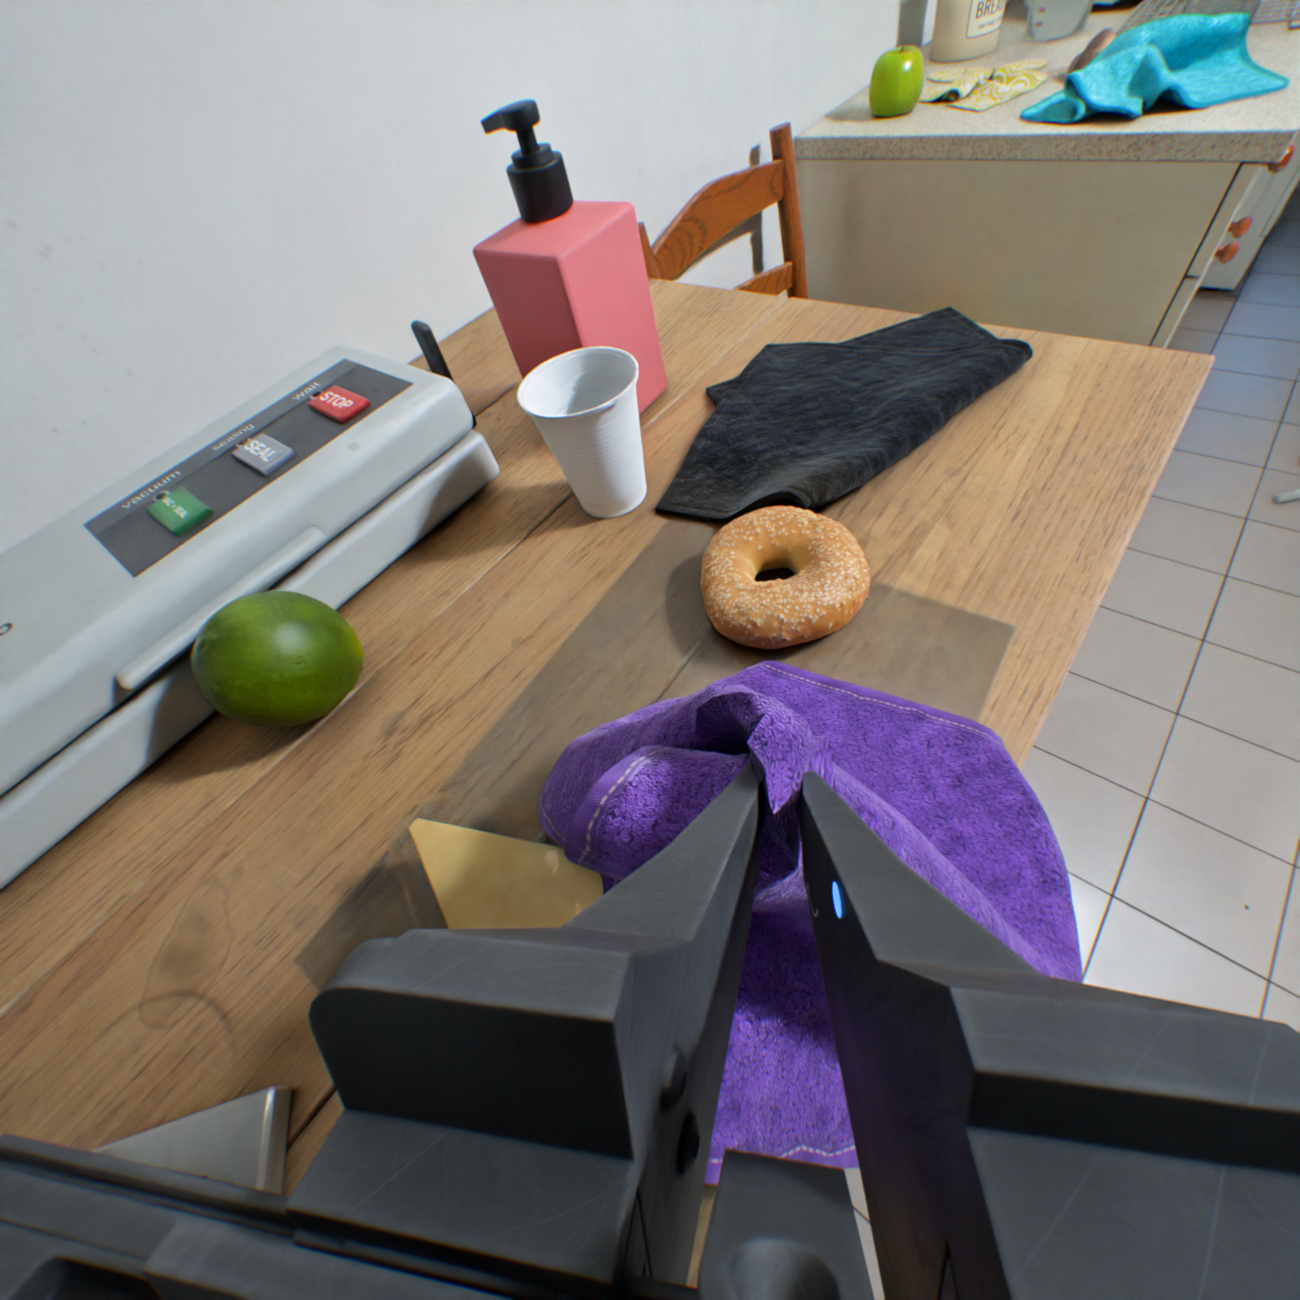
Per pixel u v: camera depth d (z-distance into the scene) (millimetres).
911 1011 53
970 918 69
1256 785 1008
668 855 86
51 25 337
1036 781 1080
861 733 250
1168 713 1108
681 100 702
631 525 366
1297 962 861
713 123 756
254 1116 202
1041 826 211
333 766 298
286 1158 203
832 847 86
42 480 412
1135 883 956
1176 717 1101
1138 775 1053
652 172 713
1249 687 1109
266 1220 55
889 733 247
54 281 378
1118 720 1118
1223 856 956
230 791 302
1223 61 718
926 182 824
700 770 129
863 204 892
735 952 93
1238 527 1324
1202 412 1557
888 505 335
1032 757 1107
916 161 813
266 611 274
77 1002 250
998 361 366
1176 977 876
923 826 220
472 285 596
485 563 371
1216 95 675
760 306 505
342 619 308
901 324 438
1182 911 923
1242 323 1742
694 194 742
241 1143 198
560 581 348
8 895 289
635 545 355
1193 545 1318
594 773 181
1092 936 925
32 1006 252
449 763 287
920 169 817
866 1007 69
